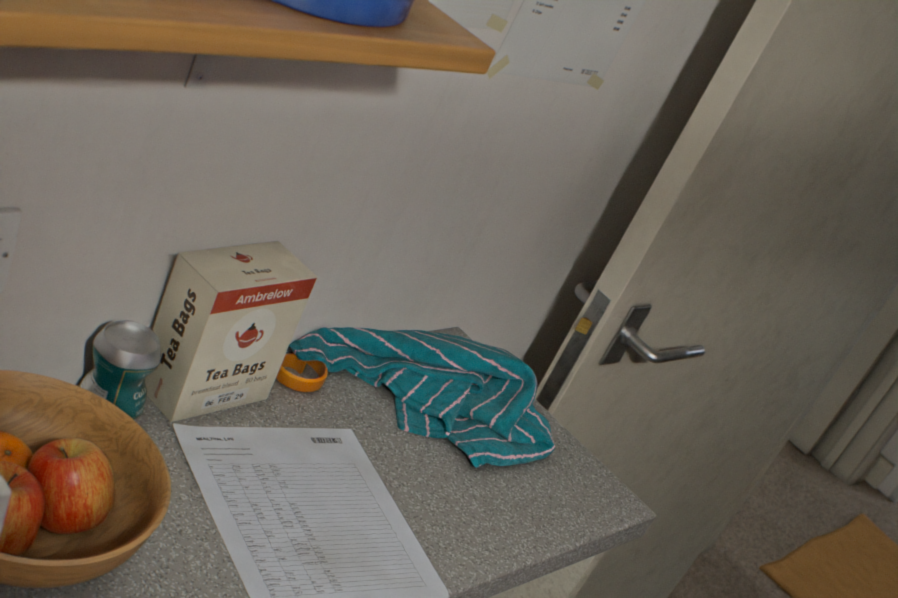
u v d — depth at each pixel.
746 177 1.534
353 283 1.419
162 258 1.178
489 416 1.430
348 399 1.395
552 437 1.521
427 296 1.542
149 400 1.242
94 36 0.687
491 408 1.442
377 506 1.271
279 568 1.139
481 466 1.407
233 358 1.234
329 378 1.411
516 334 1.766
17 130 0.957
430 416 1.426
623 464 1.934
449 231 1.475
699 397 1.944
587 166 1.578
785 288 1.863
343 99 1.192
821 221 1.776
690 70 1.578
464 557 1.269
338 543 1.201
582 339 1.592
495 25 1.261
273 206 1.234
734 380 1.991
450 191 1.419
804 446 3.919
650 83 1.537
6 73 0.911
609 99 1.502
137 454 1.080
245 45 0.771
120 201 1.089
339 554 1.189
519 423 1.457
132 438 1.083
